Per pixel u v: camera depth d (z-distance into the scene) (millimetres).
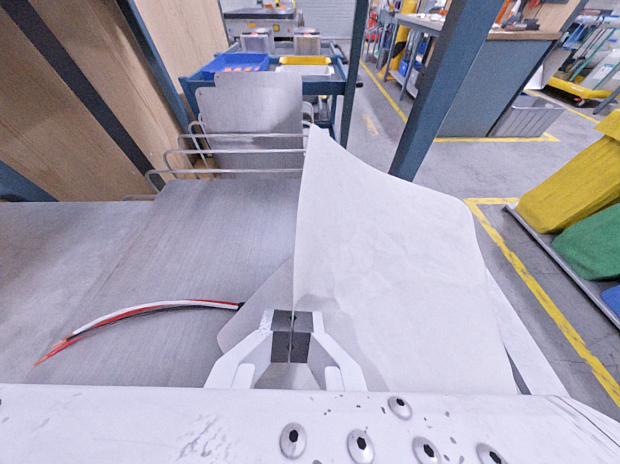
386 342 104
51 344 110
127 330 114
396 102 3066
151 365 104
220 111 593
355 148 2152
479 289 112
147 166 646
